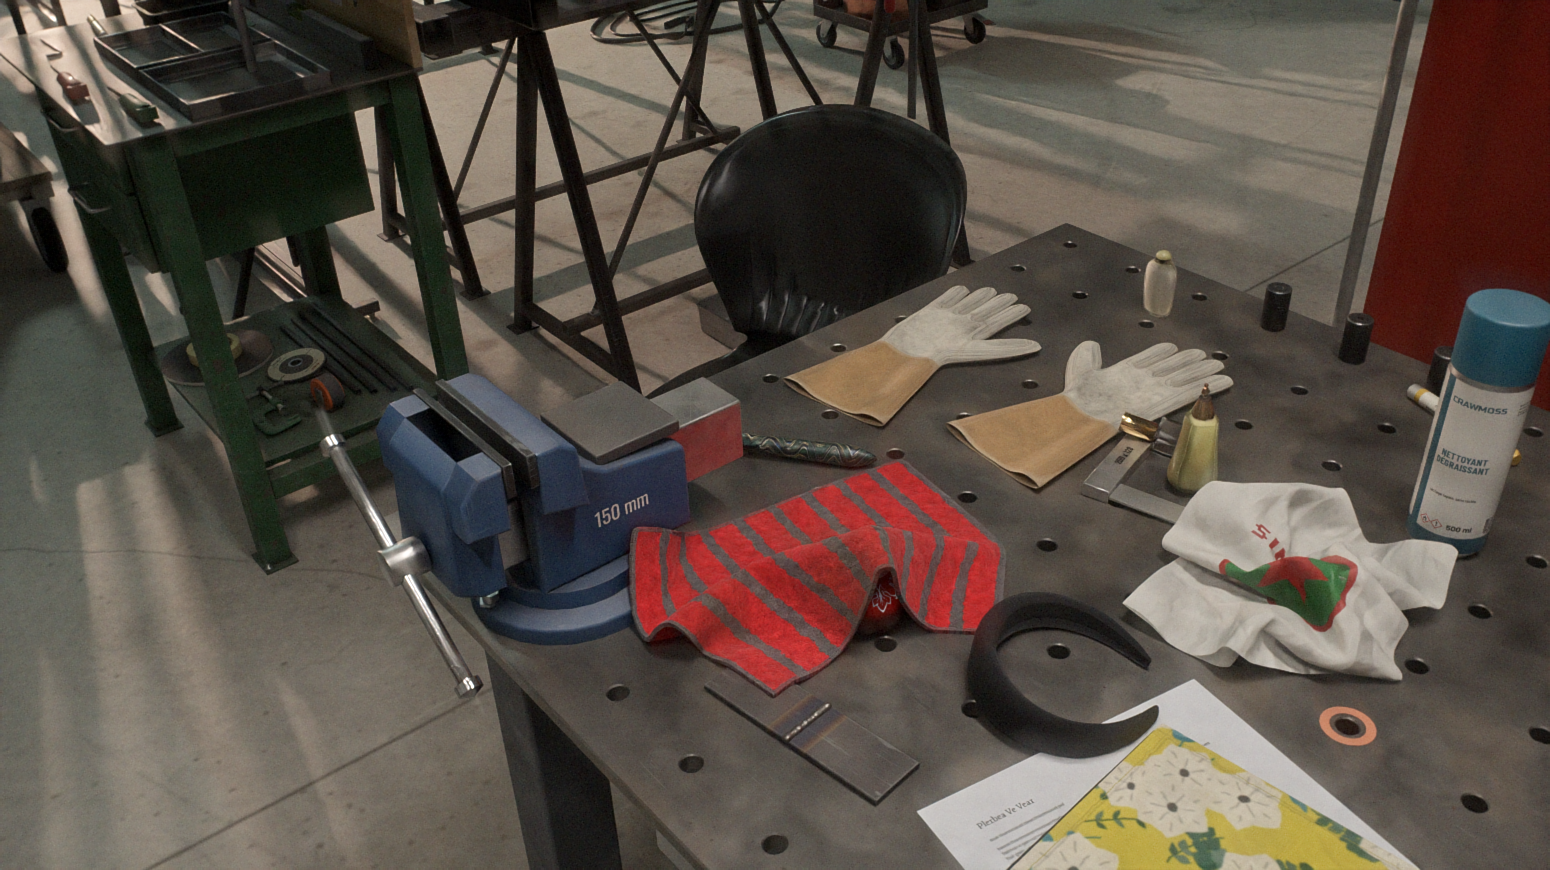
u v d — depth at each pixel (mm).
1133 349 1515
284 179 2501
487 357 3272
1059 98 4680
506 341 3336
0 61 5423
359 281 3644
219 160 2410
